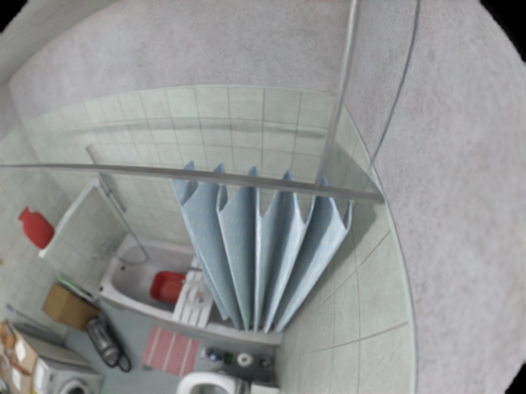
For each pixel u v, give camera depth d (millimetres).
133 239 1901
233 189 1211
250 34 582
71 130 1019
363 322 316
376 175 360
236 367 1622
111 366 1355
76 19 417
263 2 481
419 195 225
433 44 150
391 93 298
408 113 249
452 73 134
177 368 1579
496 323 70
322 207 405
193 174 358
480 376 58
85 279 1387
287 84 711
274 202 362
